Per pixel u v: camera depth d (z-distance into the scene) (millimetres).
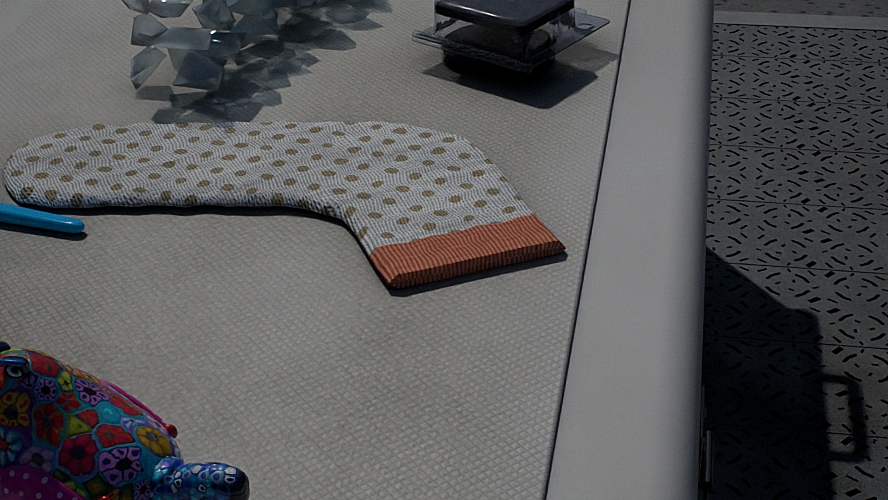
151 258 712
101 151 796
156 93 883
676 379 623
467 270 690
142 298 680
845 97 2254
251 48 941
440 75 896
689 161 799
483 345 640
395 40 947
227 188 755
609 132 828
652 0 1007
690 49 933
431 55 924
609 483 561
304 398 609
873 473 1472
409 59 919
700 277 709
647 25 967
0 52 945
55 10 1009
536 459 570
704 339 1687
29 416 461
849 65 2360
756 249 1864
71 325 661
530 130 826
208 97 876
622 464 571
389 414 598
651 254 709
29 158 790
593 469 568
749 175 2037
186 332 654
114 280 695
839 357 1649
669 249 714
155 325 660
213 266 704
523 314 660
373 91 878
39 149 798
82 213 753
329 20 980
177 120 849
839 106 2226
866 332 1692
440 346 640
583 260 701
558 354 632
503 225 715
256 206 749
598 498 553
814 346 1670
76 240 729
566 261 700
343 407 603
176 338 650
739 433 1533
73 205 752
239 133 812
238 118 849
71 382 473
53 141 807
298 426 592
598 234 728
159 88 889
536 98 863
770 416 1557
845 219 1923
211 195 752
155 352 641
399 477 562
